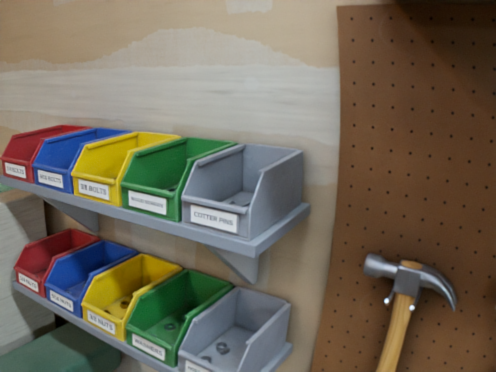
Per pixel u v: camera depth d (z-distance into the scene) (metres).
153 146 0.676
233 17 0.605
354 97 0.464
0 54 1.139
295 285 0.603
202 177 0.578
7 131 1.191
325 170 0.536
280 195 0.521
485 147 0.333
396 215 0.441
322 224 0.553
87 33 0.869
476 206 0.350
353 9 0.438
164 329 0.724
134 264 0.850
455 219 0.375
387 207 0.450
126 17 0.778
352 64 0.457
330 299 0.535
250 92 0.613
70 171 0.744
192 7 0.660
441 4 0.344
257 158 0.612
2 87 1.165
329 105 0.514
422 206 0.410
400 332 0.420
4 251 1.003
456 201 0.372
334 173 0.526
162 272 0.820
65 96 0.968
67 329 0.983
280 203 0.524
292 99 0.558
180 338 0.623
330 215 0.540
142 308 0.714
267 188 0.497
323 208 0.548
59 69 0.964
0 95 1.181
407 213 0.428
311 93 0.532
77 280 0.921
